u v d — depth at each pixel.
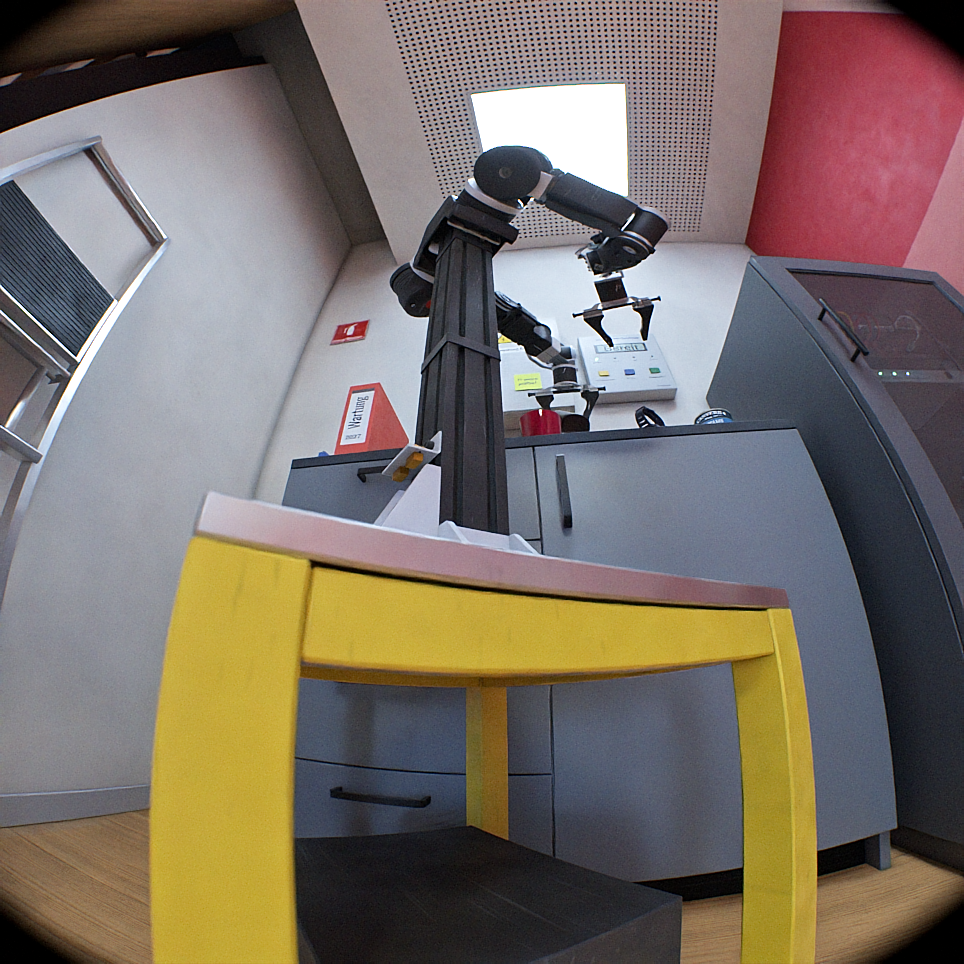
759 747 0.194
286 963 0.053
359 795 0.475
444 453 0.366
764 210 1.518
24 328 0.568
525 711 0.549
